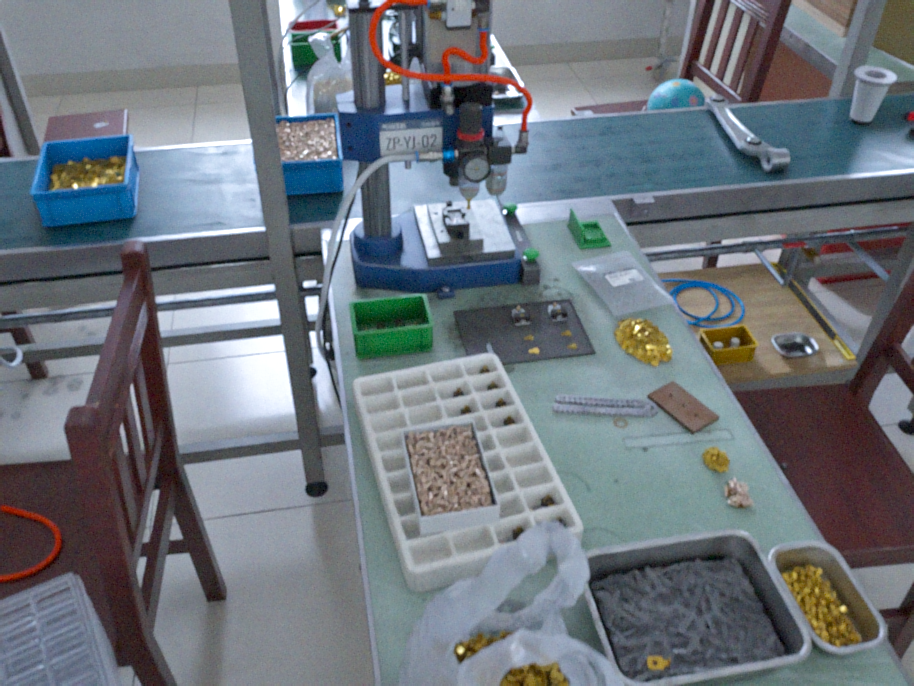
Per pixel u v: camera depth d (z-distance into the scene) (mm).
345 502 2096
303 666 1765
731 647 952
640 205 1757
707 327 2284
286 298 1713
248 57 1392
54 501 1520
